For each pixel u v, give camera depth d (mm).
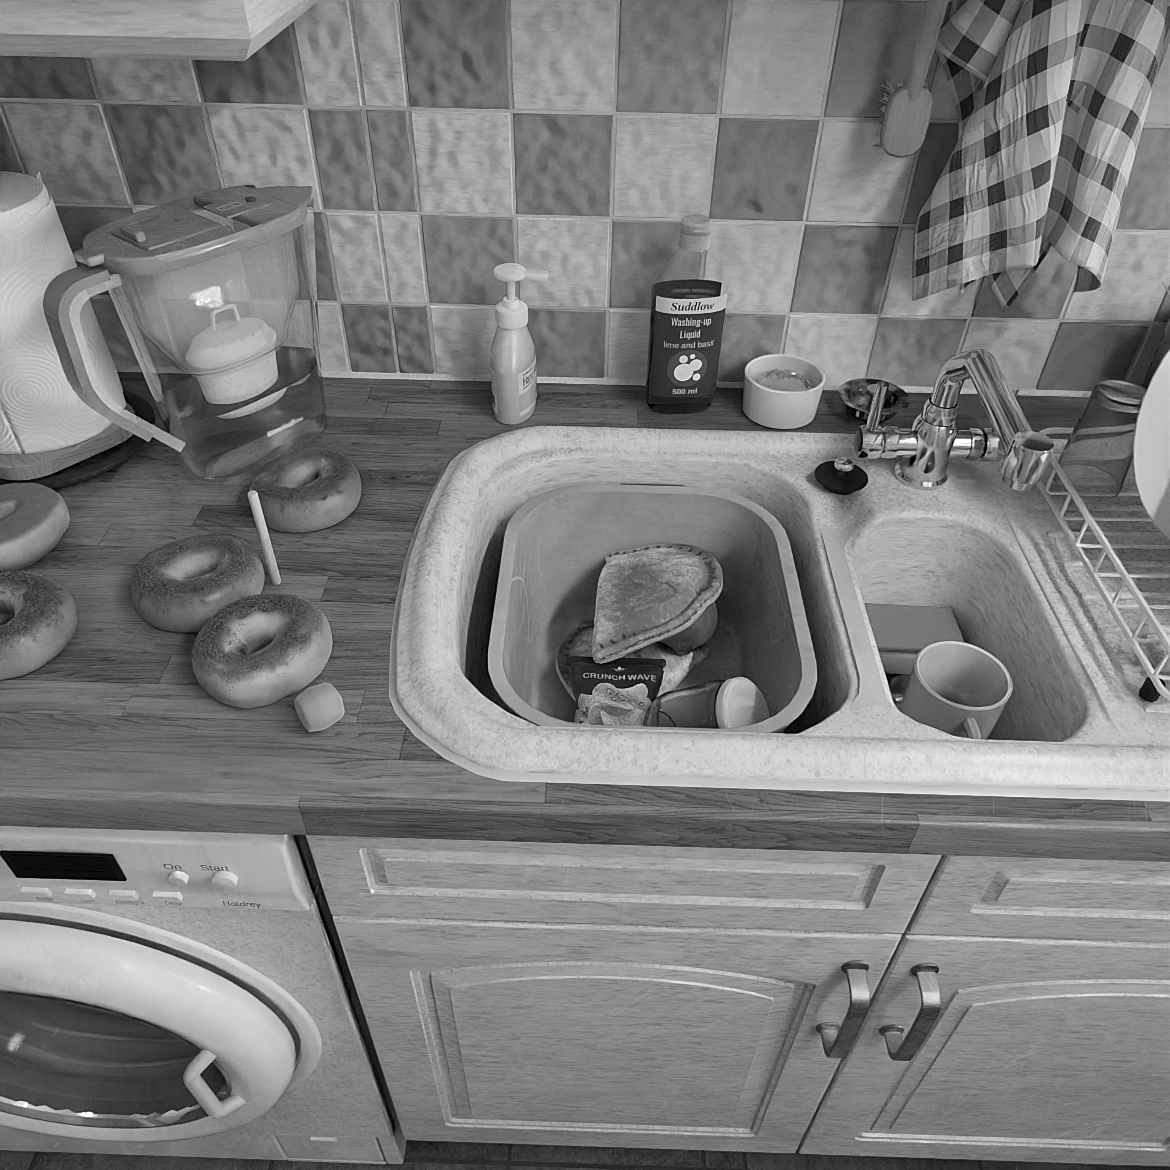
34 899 802
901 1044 868
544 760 678
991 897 760
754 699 838
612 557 1008
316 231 1002
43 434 912
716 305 975
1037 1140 1129
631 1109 1084
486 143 938
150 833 737
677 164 946
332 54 888
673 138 930
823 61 881
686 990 878
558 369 1105
